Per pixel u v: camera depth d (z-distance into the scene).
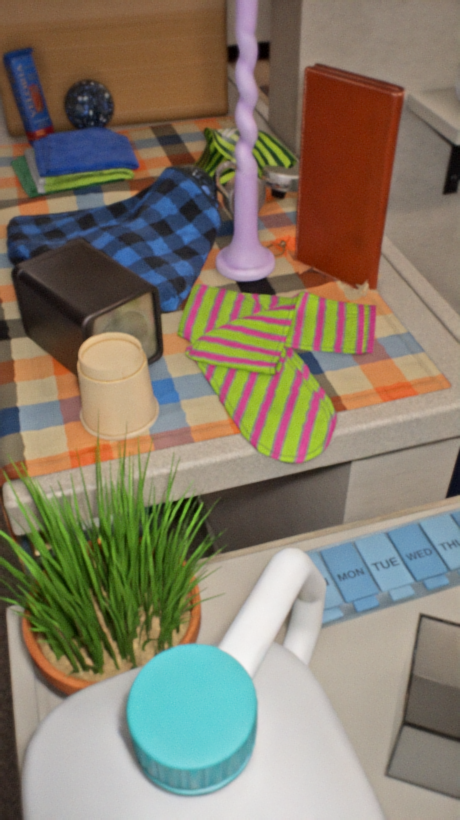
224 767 0.231
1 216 0.827
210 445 0.556
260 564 0.595
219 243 0.767
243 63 0.607
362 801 0.290
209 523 1.564
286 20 0.889
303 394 0.590
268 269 0.722
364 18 0.863
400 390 0.599
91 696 0.319
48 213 0.833
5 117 1.054
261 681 0.304
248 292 0.708
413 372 0.616
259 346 0.624
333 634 0.548
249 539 1.188
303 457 0.547
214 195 0.776
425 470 0.697
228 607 0.566
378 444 0.588
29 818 0.296
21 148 0.970
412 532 0.584
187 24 0.959
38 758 0.306
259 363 0.604
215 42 0.981
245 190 0.676
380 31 0.878
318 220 0.699
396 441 0.592
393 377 0.611
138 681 0.245
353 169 0.641
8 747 1.302
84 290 0.577
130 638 0.429
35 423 0.573
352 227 0.674
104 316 0.565
